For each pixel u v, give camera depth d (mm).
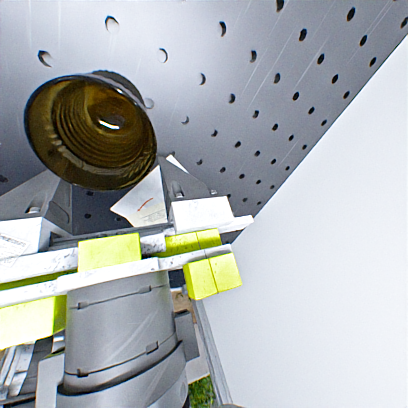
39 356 231
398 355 199
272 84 228
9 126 172
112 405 56
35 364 224
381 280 224
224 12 164
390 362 204
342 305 257
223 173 310
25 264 75
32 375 217
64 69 157
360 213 256
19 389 205
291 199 362
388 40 233
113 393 58
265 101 242
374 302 227
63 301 99
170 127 227
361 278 243
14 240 78
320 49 215
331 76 245
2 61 141
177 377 72
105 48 156
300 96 252
